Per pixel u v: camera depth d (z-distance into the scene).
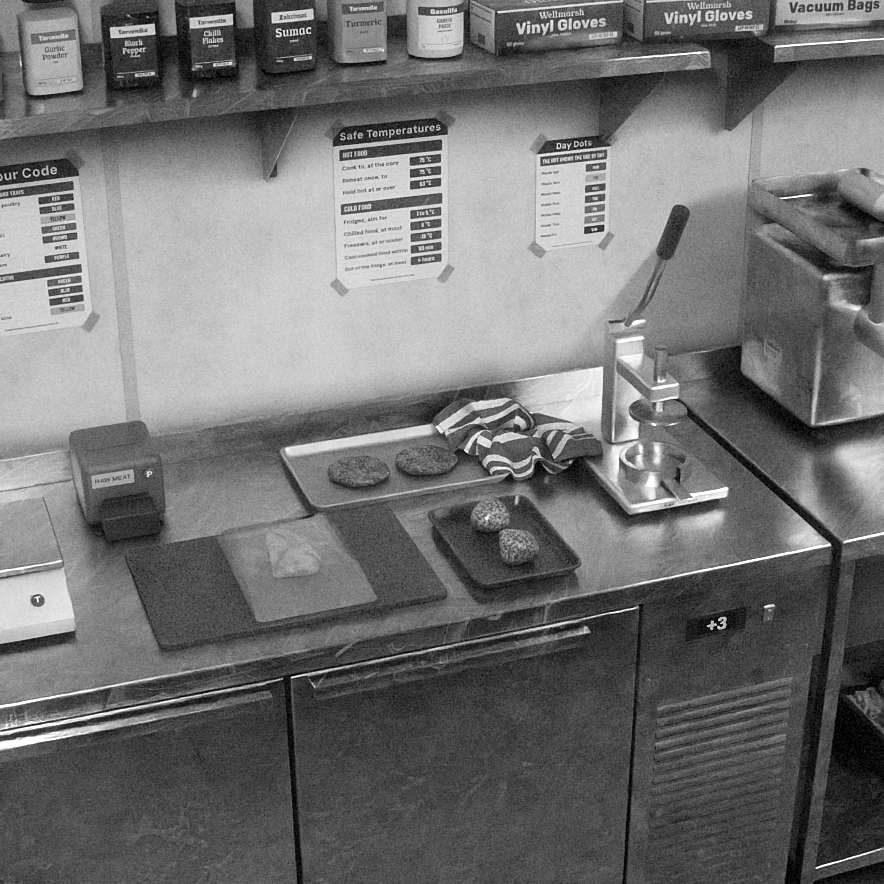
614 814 2.867
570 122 3.068
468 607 2.604
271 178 2.920
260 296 3.006
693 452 3.070
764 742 2.922
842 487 2.945
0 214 2.782
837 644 2.898
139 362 2.980
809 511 2.870
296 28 2.619
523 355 3.240
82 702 2.412
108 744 2.464
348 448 3.088
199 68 2.609
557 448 3.037
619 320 2.943
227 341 3.021
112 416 3.006
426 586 2.637
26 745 2.378
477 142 3.023
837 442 3.103
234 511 2.882
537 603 2.615
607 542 2.780
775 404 3.252
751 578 2.740
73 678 2.433
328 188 2.964
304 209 2.965
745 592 2.764
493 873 2.830
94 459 2.792
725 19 2.840
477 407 3.099
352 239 3.019
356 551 2.735
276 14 2.598
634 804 2.882
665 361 2.834
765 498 2.911
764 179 3.143
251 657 2.482
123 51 2.543
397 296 3.098
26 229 2.808
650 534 2.802
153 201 2.865
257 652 2.494
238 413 3.088
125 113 2.502
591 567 2.708
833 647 2.897
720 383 3.340
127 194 2.845
